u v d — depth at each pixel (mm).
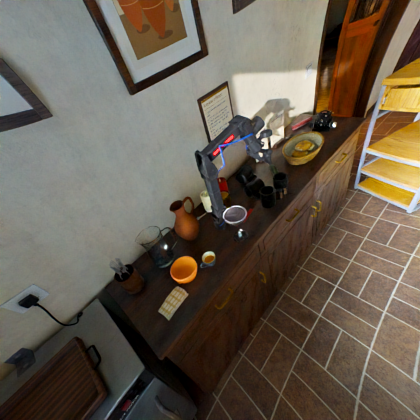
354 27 2775
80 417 876
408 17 2838
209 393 1394
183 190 1371
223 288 1102
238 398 1485
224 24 1207
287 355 1565
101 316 1106
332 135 1669
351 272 1846
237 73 1371
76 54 837
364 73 2961
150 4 943
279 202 1324
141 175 1142
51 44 799
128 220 1177
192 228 1197
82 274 1107
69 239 1010
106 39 861
